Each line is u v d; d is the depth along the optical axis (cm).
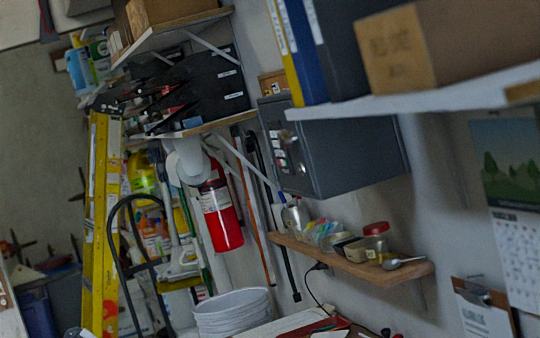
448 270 181.5
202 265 449.0
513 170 139.6
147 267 456.3
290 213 259.3
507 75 101.9
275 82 261.4
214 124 283.8
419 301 200.3
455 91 99.5
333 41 138.6
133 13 323.5
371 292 235.4
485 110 143.1
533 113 128.8
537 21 113.8
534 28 113.7
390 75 121.5
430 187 178.5
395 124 184.1
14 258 768.7
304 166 184.5
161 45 353.8
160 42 334.8
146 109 317.7
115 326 458.4
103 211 459.5
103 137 461.3
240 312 339.2
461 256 173.3
